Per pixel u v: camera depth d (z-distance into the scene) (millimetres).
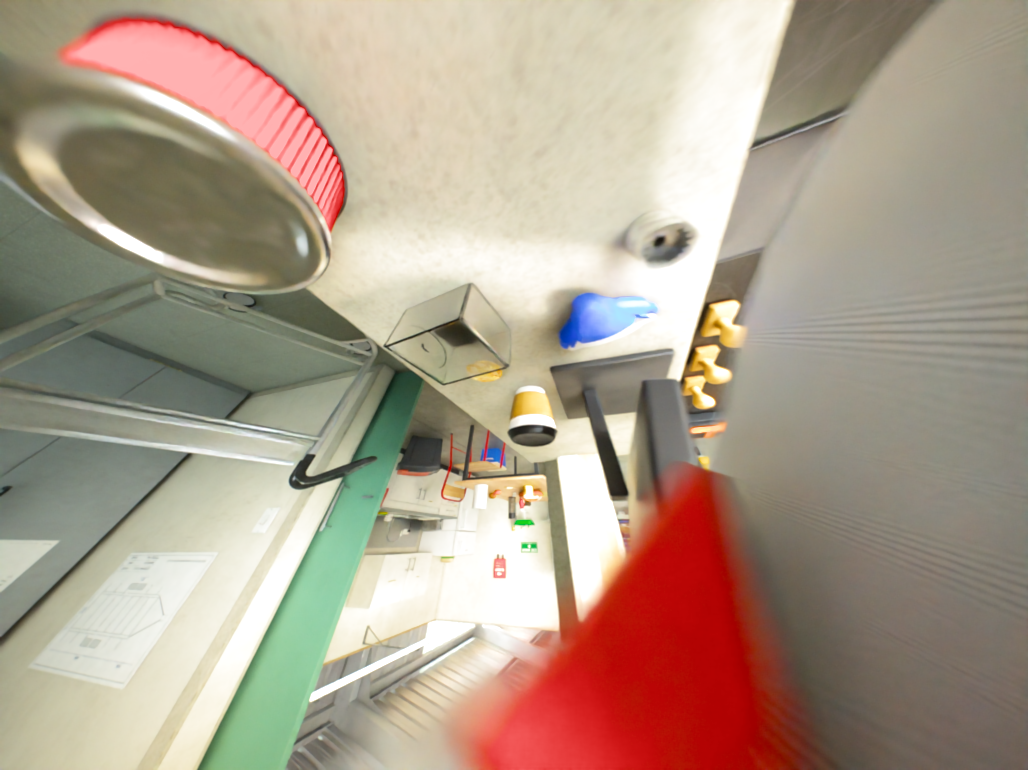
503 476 2111
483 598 3653
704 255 213
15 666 943
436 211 184
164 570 1040
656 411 189
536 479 2009
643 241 171
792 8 151
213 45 102
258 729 699
